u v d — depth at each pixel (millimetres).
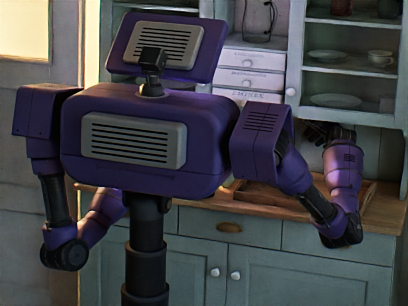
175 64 2632
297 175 2572
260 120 2517
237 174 2536
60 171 2733
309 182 2624
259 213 3200
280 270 3254
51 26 3460
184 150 2510
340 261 3174
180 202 3281
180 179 2546
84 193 3414
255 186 3409
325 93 3540
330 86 3529
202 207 3259
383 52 3312
